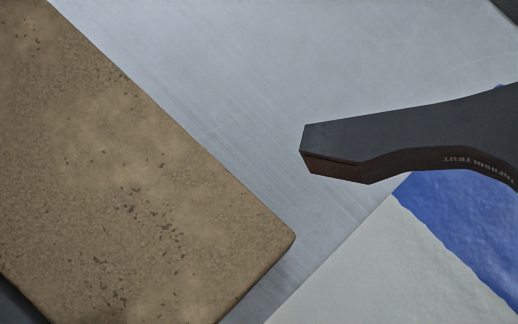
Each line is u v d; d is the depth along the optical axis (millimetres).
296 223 692
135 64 704
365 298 685
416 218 695
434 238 694
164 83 703
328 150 414
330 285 685
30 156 658
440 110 411
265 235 657
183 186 659
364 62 712
